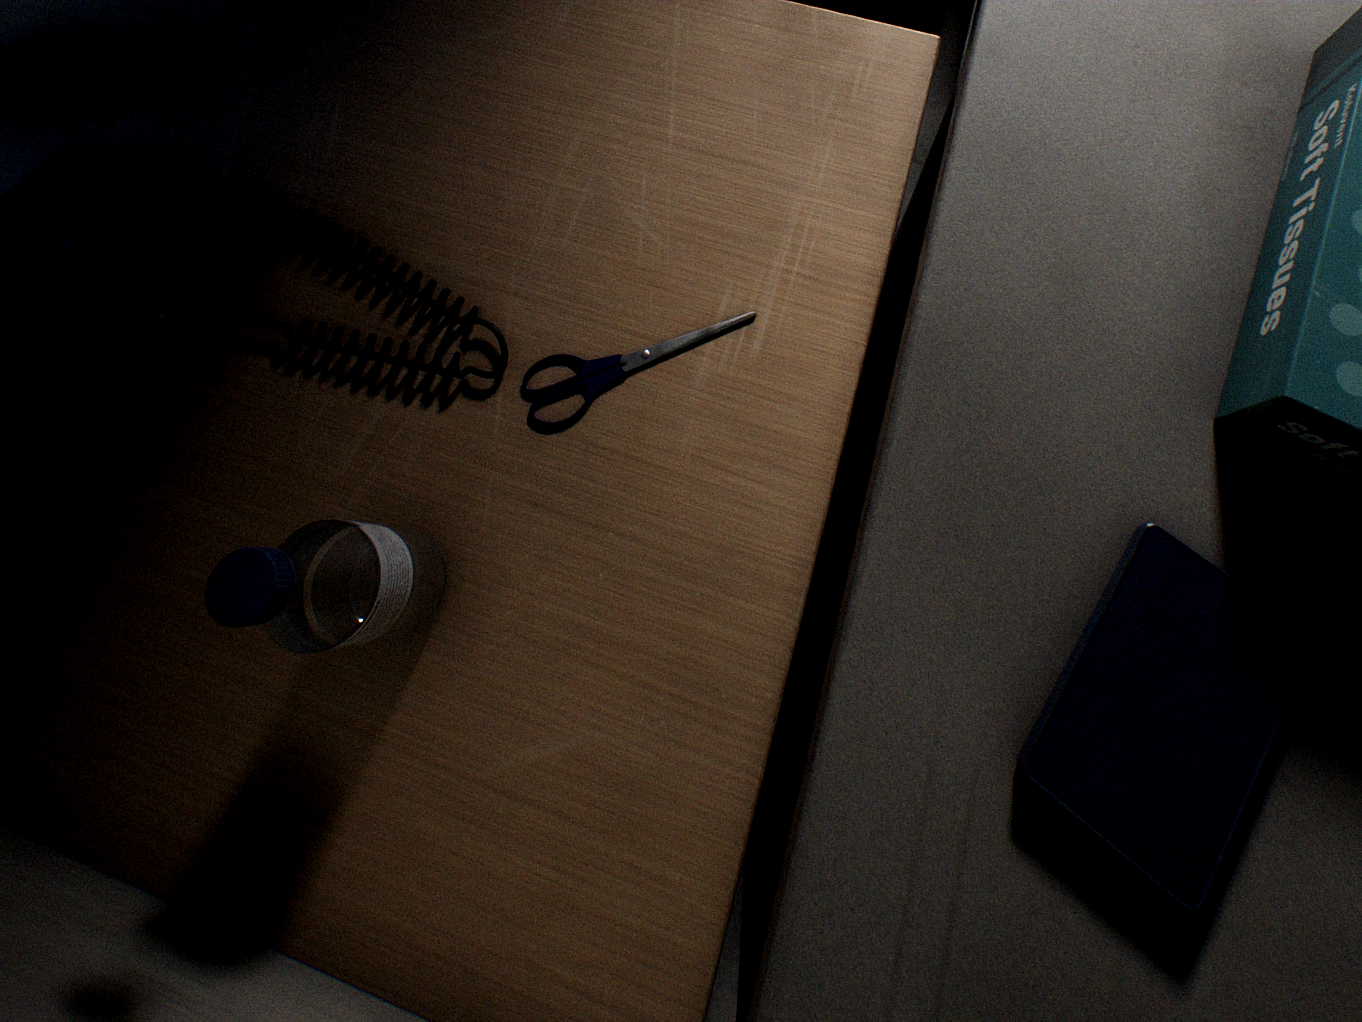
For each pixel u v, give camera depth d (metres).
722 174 0.705
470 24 0.777
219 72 0.766
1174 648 0.359
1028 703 0.364
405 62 0.763
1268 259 0.426
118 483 0.622
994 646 0.373
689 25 0.767
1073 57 0.494
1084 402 0.414
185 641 0.577
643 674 0.559
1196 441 0.405
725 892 0.511
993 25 0.505
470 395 0.638
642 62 0.753
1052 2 0.510
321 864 0.524
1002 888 0.339
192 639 0.578
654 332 0.653
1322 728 0.356
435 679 0.562
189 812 0.537
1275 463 0.400
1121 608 0.366
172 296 0.627
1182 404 0.412
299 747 0.550
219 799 0.540
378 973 0.501
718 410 0.627
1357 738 0.354
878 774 0.356
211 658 0.573
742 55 0.752
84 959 0.447
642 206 0.696
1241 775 0.340
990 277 0.442
